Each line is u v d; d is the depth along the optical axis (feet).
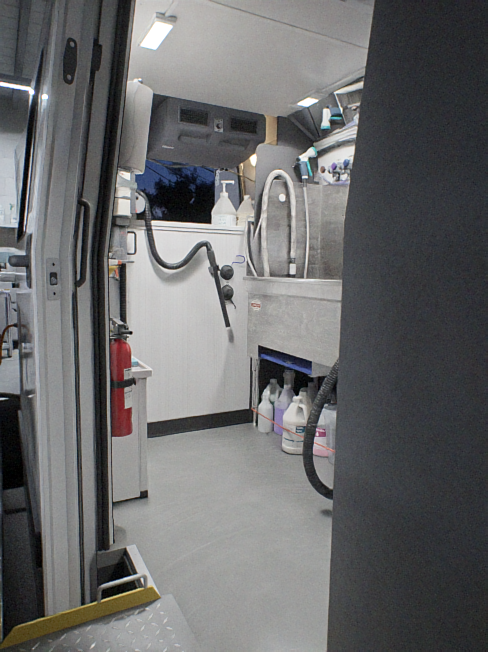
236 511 6.182
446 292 0.738
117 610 4.312
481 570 0.703
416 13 0.820
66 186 4.000
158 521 5.906
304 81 7.640
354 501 0.955
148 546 5.373
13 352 17.164
